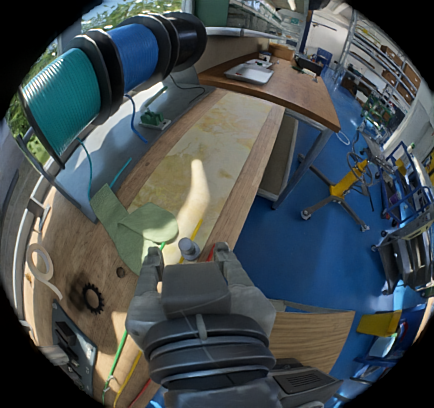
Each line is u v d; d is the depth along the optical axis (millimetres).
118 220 271
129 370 129
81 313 171
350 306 921
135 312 64
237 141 378
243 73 634
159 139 373
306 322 318
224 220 292
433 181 1103
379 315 599
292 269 1102
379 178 1687
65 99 110
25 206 156
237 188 323
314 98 595
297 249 1174
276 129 419
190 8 215
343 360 595
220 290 65
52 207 265
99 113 241
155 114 372
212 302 60
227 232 283
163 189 309
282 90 574
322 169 1568
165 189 309
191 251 207
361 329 706
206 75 596
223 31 326
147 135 364
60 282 187
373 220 1337
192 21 223
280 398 84
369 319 698
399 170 1145
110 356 137
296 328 311
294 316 329
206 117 417
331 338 279
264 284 1049
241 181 330
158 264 149
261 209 1305
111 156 331
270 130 414
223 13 250
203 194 309
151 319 62
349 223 1300
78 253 232
